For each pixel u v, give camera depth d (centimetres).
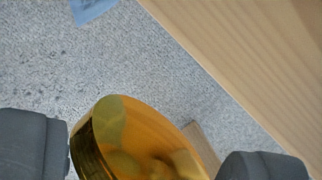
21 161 12.1
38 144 12.4
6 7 122.4
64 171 12.3
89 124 13.5
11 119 12.7
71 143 13.7
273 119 34.3
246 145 158.0
